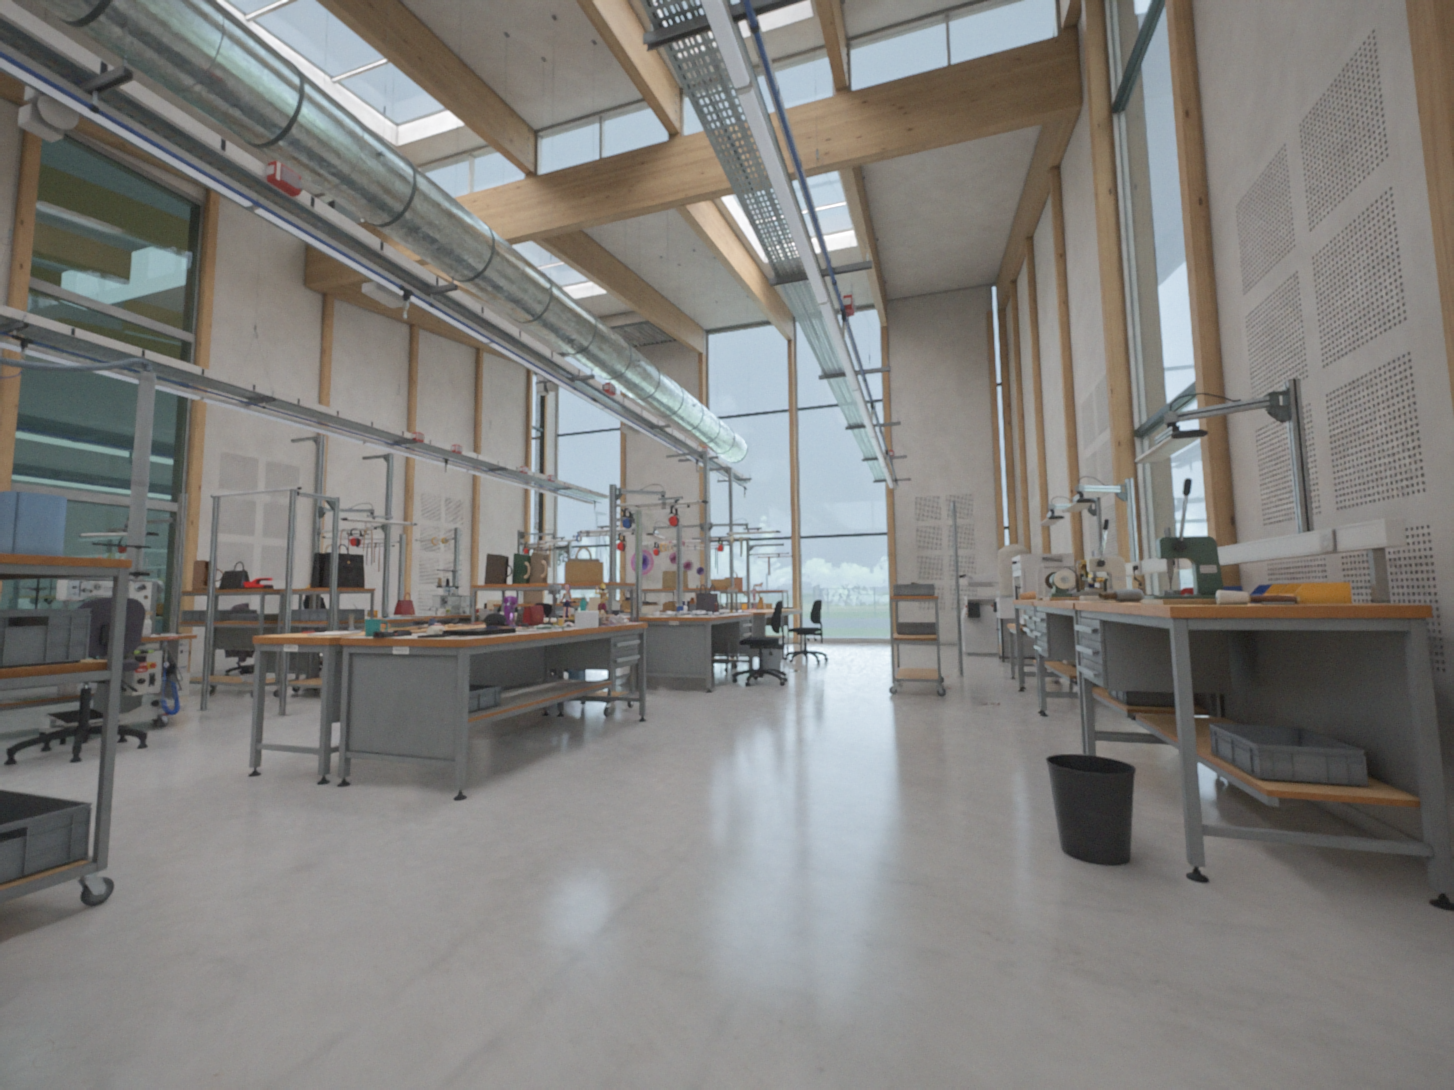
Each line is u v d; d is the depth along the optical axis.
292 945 1.719
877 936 1.734
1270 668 2.776
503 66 7.141
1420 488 2.120
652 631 6.553
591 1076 1.235
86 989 1.531
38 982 1.562
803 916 1.847
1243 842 2.363
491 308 12.441
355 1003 1.467
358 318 10.388
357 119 4.215
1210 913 1.840
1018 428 10.588
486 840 2.460
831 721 4.759
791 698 5.872
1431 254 2.035
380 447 8.730
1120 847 2.169
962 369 12.585
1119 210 5.316
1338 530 2.231
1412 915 1.817
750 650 7.789
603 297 12.165
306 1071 1.256
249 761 3.423
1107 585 4.333
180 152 3.167
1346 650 2.259
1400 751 2.015
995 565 12.098
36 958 1.668
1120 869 2.141
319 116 3.910
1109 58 5.425
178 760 3.773
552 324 6.507
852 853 2.299
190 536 7.820
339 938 1.752
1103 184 5.401
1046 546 8.688
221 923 1.841
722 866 2.198
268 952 1.686
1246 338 3.217
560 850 2.354
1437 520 2.054
